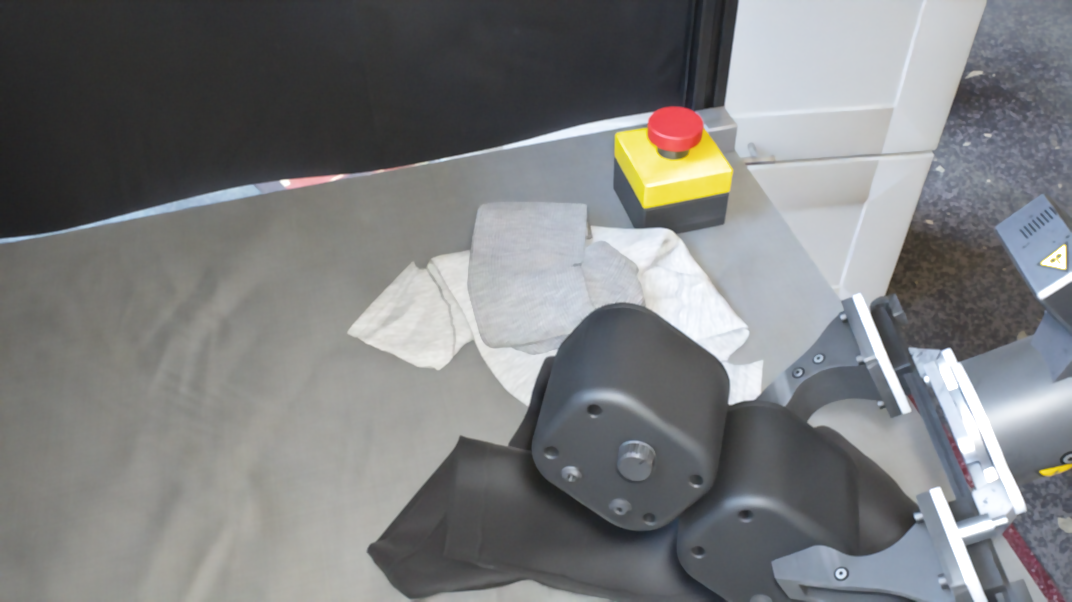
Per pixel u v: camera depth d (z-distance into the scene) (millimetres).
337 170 768
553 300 610
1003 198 1964
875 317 451
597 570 508
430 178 765
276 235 722
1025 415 364
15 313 671
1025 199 1960
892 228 1563
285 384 618
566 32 741
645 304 622
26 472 574
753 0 1239
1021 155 2065
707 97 779
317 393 612
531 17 719
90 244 721
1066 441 362
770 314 650
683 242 683
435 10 689
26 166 687
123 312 668
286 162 757
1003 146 2089
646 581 507
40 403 612
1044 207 336
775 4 1246
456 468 555
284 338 647
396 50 702
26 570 527
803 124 1389
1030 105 2198
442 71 726
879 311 452
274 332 651
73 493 562
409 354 630
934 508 357
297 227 728
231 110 714
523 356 621
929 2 1255
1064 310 323
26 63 637
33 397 616
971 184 1998
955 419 376
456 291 644
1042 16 2486
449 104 748
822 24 1274
